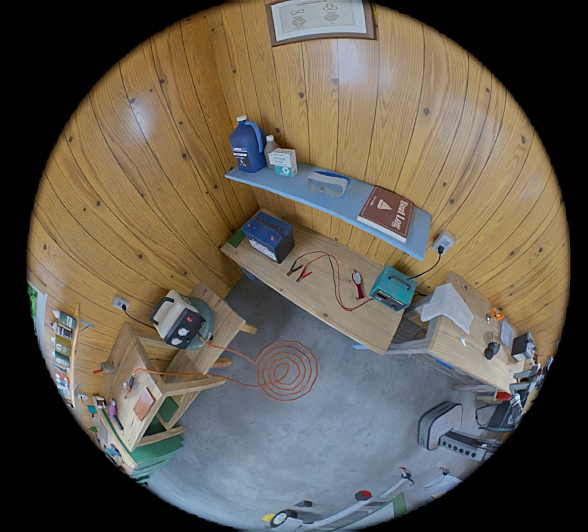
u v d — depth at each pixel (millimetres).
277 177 700
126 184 432
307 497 419
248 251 1150
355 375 1160
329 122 500
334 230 1056
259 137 596
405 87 227
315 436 904
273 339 1372
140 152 409
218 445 818
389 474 480
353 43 154
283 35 172
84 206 253
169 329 687
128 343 580
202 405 1050
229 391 1143
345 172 669
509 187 183
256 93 494
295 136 641
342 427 928
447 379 944
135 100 193
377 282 828
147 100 248
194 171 741
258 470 676
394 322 838
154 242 729
